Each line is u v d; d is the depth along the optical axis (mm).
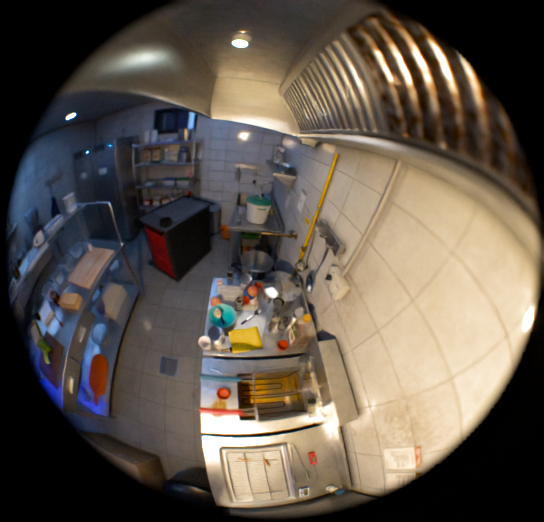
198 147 2331
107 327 1024
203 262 2484
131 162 1914
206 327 905
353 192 740
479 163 97
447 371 179
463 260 228
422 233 374
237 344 862
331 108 528
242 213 2114
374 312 547
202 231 2321
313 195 1218
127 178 1939
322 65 329
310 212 1259
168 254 1789
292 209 1722
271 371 697
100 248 1047
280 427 504
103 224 2055
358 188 700
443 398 137
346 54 213
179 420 763
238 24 170
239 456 323
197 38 220
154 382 979
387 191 495
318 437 453
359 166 681
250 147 2491
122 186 1857
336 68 292
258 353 850
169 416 756
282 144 2483
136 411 623
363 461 198
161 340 1373
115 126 1523
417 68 82
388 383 368
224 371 717
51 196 749
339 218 863
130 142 1676
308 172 1332
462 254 233
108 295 1198
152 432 518
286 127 1152
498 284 107
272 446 397
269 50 392
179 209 1983
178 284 2037
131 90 169
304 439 445
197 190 2834
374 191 594
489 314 116
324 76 386
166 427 641
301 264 1241
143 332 1353
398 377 340
